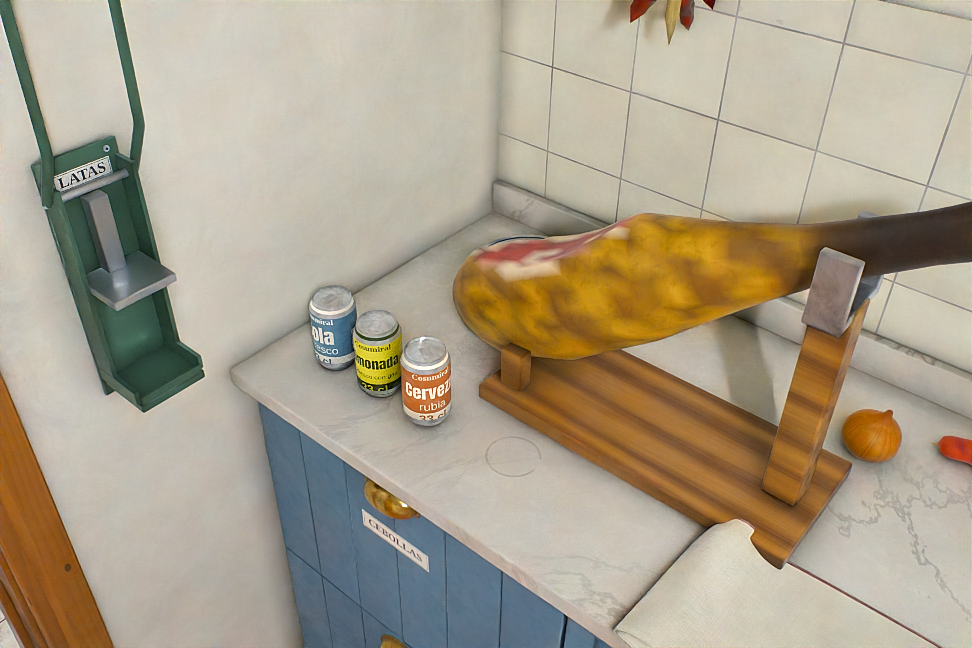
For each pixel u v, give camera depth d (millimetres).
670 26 1189
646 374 1281
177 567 1415
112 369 1112
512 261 1197
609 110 1431
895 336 1288
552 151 1549
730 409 1225
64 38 944
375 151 1383
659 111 1371
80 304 1070
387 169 1421
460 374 1314
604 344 1129
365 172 1384
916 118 1130
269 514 1543
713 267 982
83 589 1255
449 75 1445
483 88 1527
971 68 1063
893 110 1144
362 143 1354
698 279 996
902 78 1119
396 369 1248
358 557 1393
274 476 1461
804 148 1246
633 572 1040
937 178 1147
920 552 1067
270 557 1595
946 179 1141
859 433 1155
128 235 1092
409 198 1492
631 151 1440
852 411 1261
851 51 1144
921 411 1262
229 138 1160
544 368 1290
